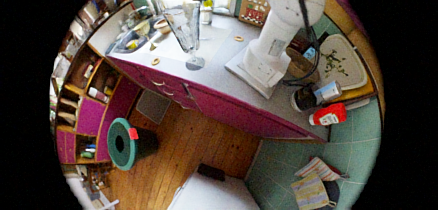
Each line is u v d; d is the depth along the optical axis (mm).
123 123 528
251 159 948
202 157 960
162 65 314
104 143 604
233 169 917
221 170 909
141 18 476
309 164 268
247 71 286
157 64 317
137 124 1027
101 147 548
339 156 134
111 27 305
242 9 350
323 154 228
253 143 1001
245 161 943
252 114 355
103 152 572
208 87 288
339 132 179
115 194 585
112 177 709
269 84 273
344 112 114
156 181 825
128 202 601
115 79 662
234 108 379
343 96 152
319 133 245
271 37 160
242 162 940
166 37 370
